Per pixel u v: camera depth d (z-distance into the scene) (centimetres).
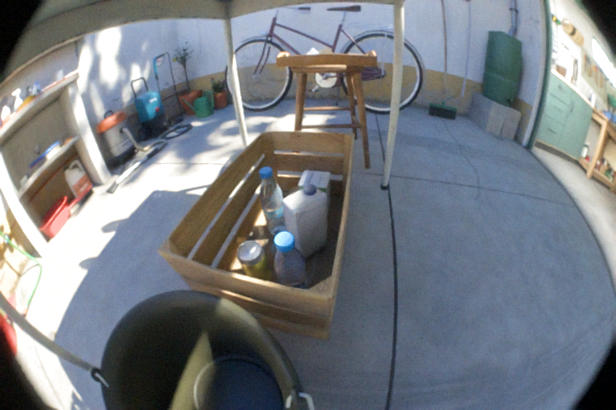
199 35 167.1
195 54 183.7
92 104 95.9
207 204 42.0
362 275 51.6
